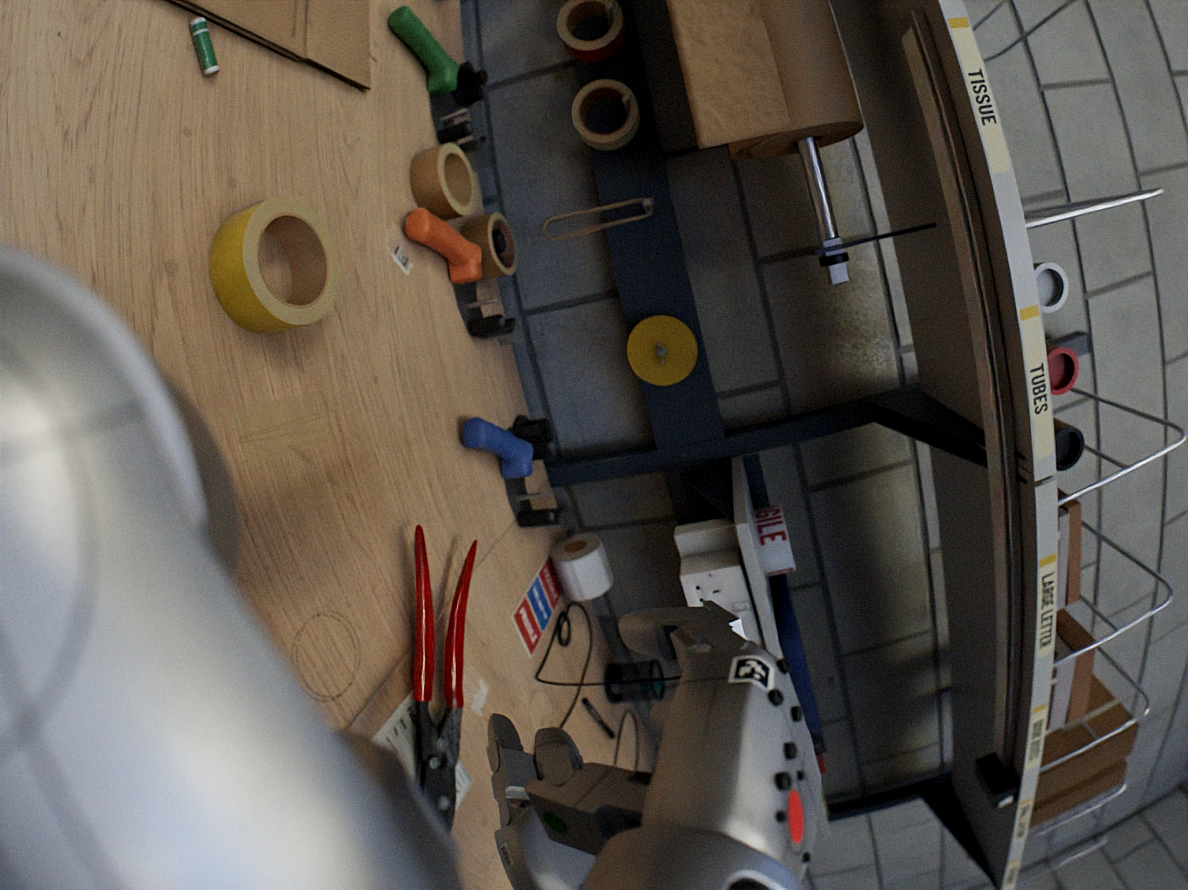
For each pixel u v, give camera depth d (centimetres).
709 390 80.8
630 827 10.4
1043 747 49.3
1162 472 89.1
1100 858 77.1
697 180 88.1
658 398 80.7
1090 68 89.0
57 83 13.2
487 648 46.4
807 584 88.2
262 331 30.0
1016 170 88.6
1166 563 88.6
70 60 14.0
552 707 53.4
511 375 77.3
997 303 50.4
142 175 20.6
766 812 8.7
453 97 73.0
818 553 88.3
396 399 46.8
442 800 25.8
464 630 40.1
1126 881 62.7
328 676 24.6
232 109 29.6
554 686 56.5
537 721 48.6
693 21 54.3
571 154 87.8
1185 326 88.9
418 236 54.0
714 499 68.7
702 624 18.3
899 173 71.3
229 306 27.0
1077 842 88.0
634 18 82.0
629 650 87.6
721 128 54.2
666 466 80.6
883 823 87.5
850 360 88.2
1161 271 88.9
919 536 88.0
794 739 12.3
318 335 37.4
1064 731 53.3
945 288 63.7
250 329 29.1
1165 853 64.7
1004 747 50.2
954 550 73.7
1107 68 89.4
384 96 54.3
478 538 53.9
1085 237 88.7
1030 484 47.4
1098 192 88.8
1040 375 44.8
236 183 29.9
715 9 54.3
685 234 88.0
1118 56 89.1
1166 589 88.6
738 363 88.0
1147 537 88.6
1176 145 89.1
